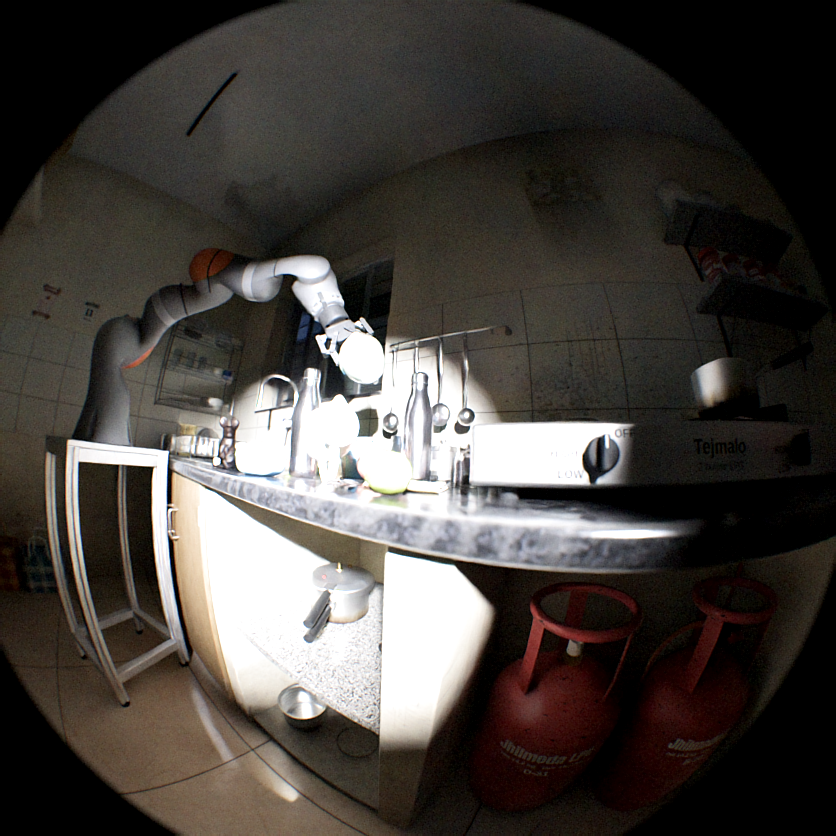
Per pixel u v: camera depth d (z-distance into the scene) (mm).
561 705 261
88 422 429
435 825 162
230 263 565
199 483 550
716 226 257
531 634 367
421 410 569
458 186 960
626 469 236
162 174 748
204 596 521
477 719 556
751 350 312
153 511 624
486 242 860
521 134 782
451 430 851
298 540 729
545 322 722
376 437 1000
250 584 569
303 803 198
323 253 1421
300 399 569
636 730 177
